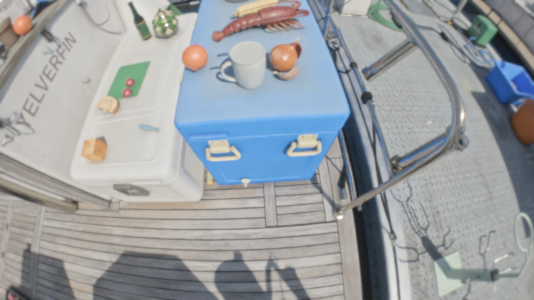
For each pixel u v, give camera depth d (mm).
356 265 856
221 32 661
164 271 891
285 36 655
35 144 577
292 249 912
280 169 886
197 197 975
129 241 954
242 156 745
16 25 426
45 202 786
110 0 953
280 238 937
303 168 889
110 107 741
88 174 664
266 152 723
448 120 1143
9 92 448
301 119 532
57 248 930
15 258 885
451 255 801
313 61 597
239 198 1026
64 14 643
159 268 897
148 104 772
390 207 953
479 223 851
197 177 972
